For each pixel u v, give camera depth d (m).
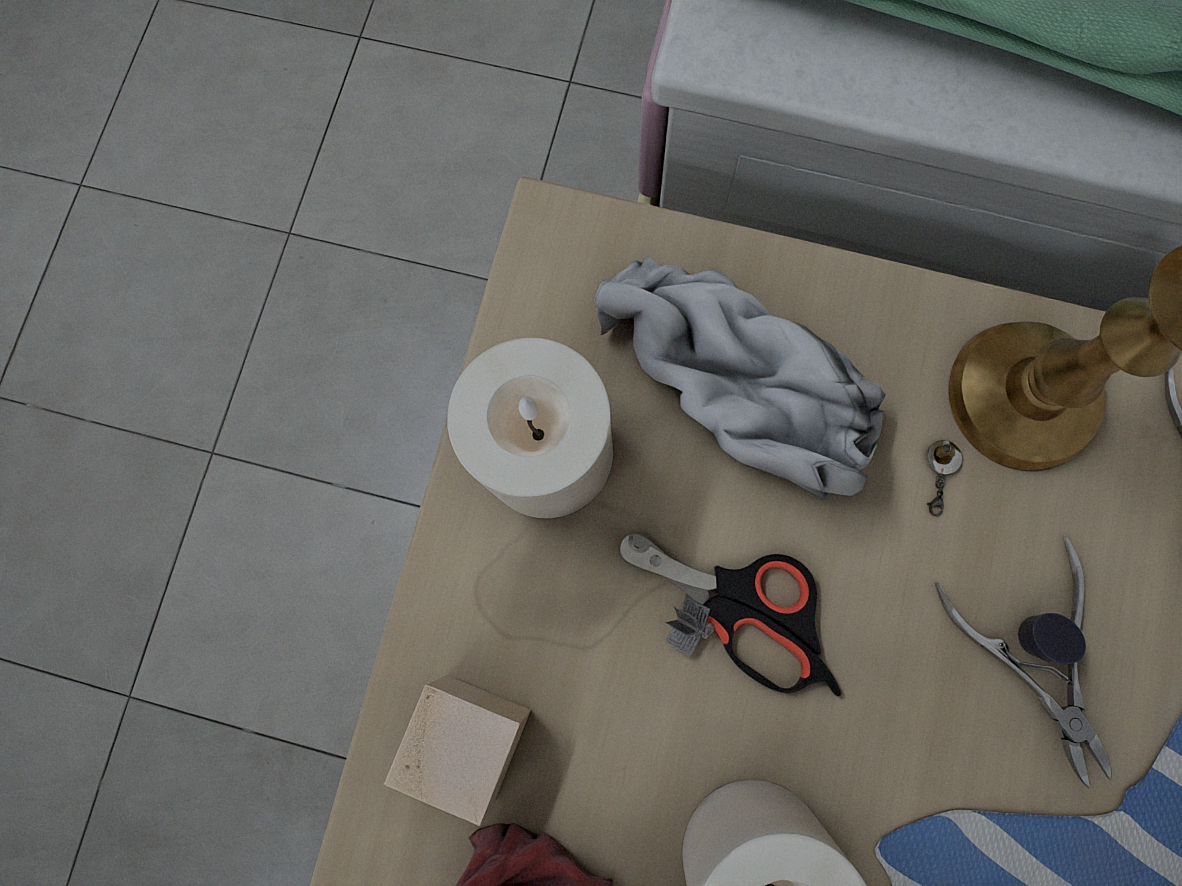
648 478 0.468
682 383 0.427
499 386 0.376
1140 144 0.463
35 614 1.300
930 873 0.422
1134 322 0.356
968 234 0.557
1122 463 0.468
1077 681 0.435
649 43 1.492
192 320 1.395
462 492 0.468
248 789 1.246
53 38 1.508
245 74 1.488
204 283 1.408
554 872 0.409
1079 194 0.477
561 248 0.496
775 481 0.467
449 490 0.468
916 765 0.437
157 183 1.447
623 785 0.436
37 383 1.376
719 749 0.439
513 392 0.388
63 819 1.239
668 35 0.481
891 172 0.512
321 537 1.321
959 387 0.469
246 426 1.358
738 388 0.453
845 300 0.488
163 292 1.406
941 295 0.488
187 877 1.221
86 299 1.405
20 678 1.281
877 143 0.480
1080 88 0.471
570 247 0.496
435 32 1.501
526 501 0.384
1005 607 0.452
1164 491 0.464
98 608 1.301
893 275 0.491
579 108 1.467
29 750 1.259
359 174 1.446
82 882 1.221
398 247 1.418
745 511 0.464
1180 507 0.462
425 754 0.392
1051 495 0.464
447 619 0.454
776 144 0.514
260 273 1.411
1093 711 0.441
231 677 1.279
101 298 1.405
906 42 0.477
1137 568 0.456
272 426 1.358
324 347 1.384
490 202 1.433
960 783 0.435
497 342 0.485
